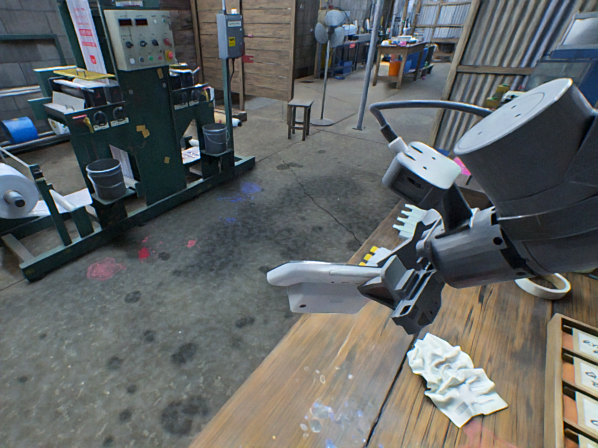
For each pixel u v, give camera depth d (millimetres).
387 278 267
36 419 1356
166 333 1708
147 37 1974
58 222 2045
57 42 3819
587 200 177
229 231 2494
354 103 5880
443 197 246
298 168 3469
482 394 550
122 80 2056
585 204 178
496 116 213
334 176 3295
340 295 357
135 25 1894
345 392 559
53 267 2107
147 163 2421
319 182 3183
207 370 1528
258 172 3394
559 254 200
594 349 600
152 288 1988
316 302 361
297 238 2408
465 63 3300
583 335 624
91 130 1945
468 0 9733
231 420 523
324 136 4344
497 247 224
